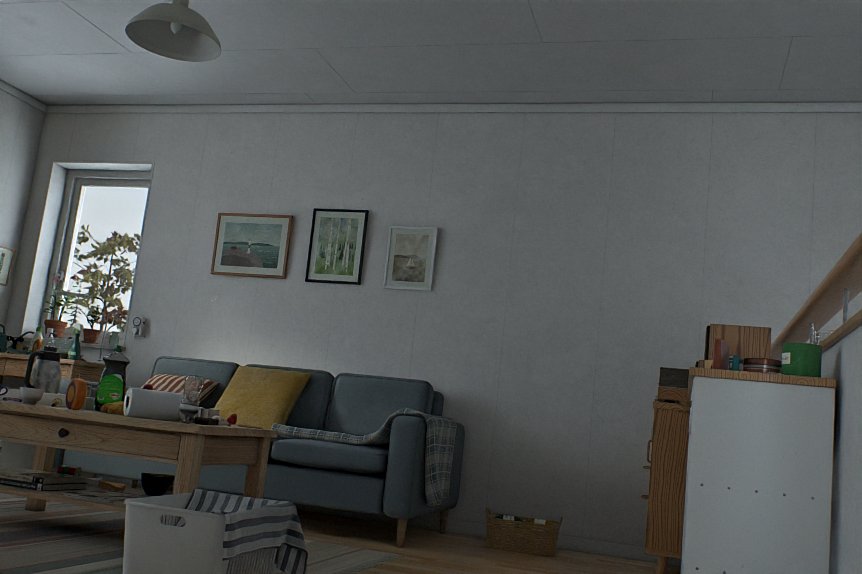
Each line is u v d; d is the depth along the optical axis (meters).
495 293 4.899
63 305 5.749
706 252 4.616
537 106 5.022
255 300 5.316
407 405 4.618
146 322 5.504
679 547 2.996
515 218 4.948
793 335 3.417
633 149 4.830
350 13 4.175
